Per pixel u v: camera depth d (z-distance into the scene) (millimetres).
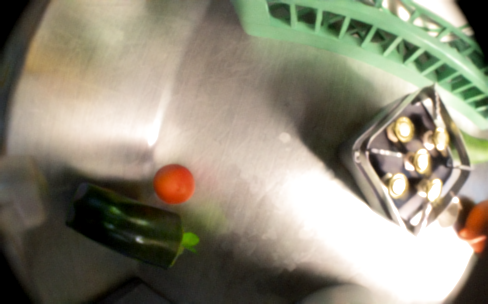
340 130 205
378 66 183
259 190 232
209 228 251
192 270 259
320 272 204
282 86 225
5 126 68
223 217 245
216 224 247
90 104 154
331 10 133
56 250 128
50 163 121
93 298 182
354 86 199
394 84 181
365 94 194
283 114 225
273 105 229
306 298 195
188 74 266
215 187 249
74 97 132
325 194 208
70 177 148
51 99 107
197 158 257
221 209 246
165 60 243
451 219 114
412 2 98
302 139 218
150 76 228
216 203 248
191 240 214
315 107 214
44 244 111
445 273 132
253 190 234
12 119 71
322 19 192
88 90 146
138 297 249
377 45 161
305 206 215
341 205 202
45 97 100
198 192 256
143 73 214
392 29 112
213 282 248
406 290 157
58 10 74
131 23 160
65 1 75
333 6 126
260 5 165
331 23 185
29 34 63
